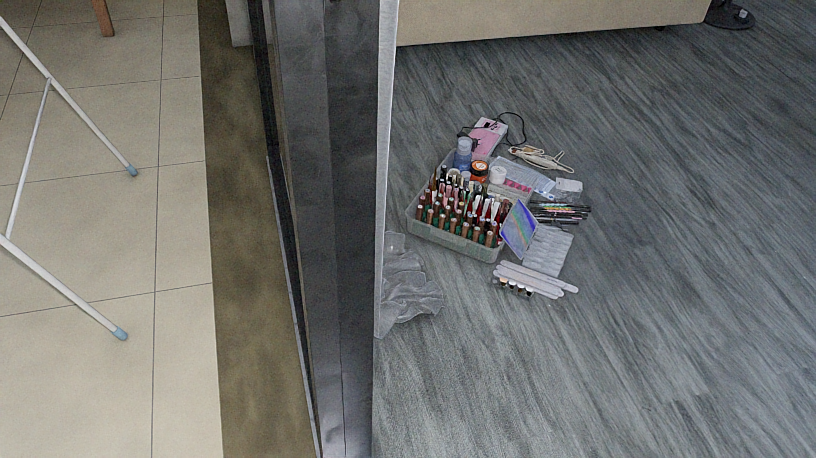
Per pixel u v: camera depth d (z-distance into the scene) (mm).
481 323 1499
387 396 1344
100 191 1754
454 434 1290
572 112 2181
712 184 1937
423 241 1686
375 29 590
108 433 1246
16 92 2080
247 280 1552
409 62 2362
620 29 2669
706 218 1820
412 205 1786
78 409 1278
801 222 1832
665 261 1684
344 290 851
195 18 2521
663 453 1284
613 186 1901
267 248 1634
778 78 2449
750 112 2253
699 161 2019
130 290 1509
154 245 1619
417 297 1526
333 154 682
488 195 1721
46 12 2495
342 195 727
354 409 1088
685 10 2527
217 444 1244
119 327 1389
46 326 1419
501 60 2413
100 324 1433
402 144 1990
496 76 2325
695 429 1327
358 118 657
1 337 1391
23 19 2444
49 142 1898
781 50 2626
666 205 1851
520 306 1544
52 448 1216
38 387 1308
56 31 2388
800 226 1819
